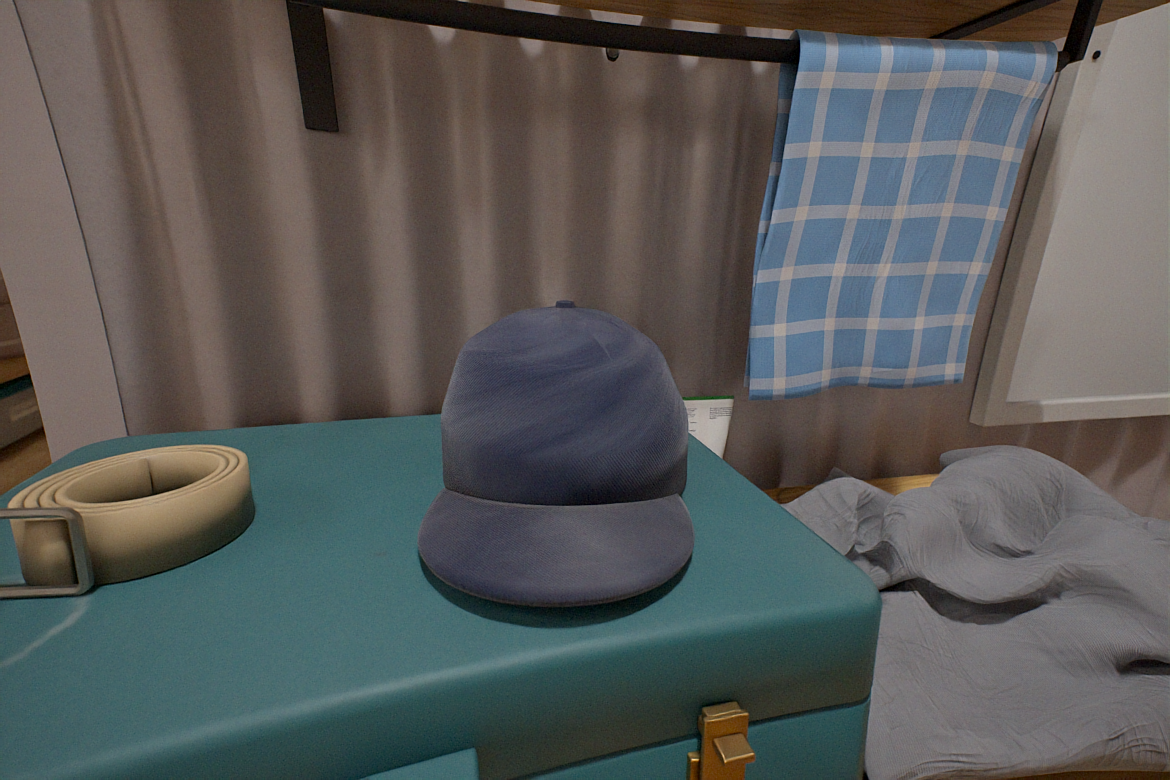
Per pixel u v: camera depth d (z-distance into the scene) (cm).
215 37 45.6
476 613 24.0
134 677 21.3
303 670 21.3
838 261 45.9
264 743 19.5
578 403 29.3
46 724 19.8
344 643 22.5
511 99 51.3
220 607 24.6
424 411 55.6
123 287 47.4
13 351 171.6
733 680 24.5
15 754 18.9
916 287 48.4
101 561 25.9
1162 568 40.6
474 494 31.0
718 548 29.1
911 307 48.7
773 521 32.0
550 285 56.7
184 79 44.8
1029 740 32.4
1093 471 83.4
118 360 48.2
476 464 30.4
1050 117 65.1
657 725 24.0
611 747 23.6
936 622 39.3
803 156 42.9
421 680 20.9
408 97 48.6
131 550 26.2
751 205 60.8
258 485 35.2
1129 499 86.7
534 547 25.5
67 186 44.4
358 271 52.1
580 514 28.3
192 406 51.8
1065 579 40.8
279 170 48.3
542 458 28.8
